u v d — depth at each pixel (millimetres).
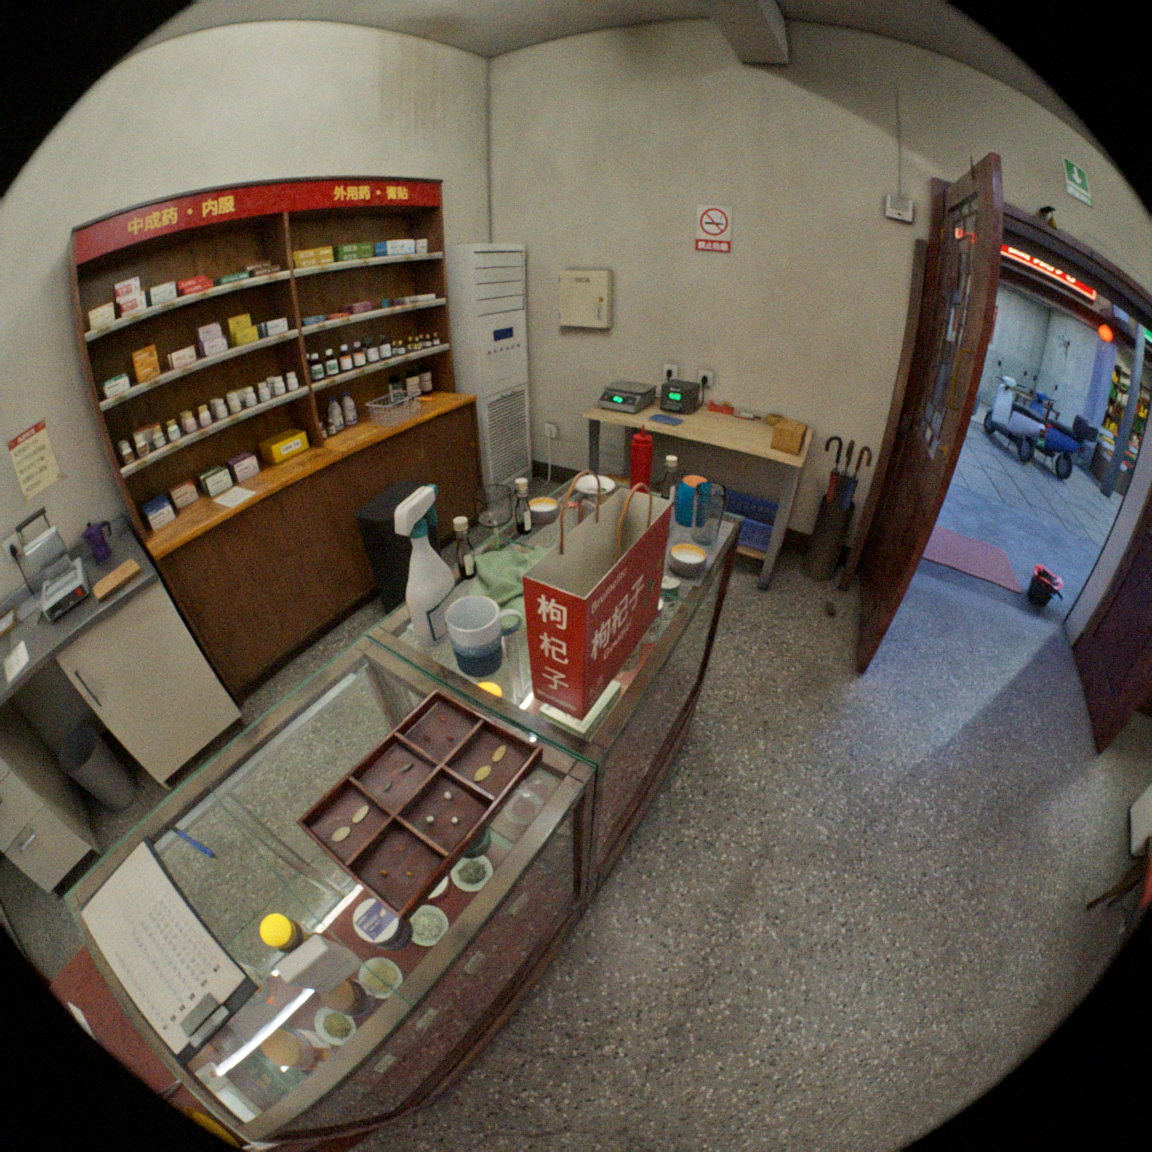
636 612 744
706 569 991
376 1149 420
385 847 497
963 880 1044
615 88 1788
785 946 1030
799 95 1383
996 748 1471
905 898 1065
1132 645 1187
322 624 2125
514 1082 724
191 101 795
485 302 2530
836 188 1611
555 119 2055
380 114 1636
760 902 1169
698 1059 765
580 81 1833
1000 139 879
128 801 1241
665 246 2255
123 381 1102
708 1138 514
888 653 2035
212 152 1072
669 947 1080
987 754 1459
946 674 1876
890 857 1207
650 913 1178
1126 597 1339
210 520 1466
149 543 1341
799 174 1665
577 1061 788
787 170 1684
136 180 844
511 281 2770
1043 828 1073
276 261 1528
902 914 1020
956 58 639
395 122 1736
